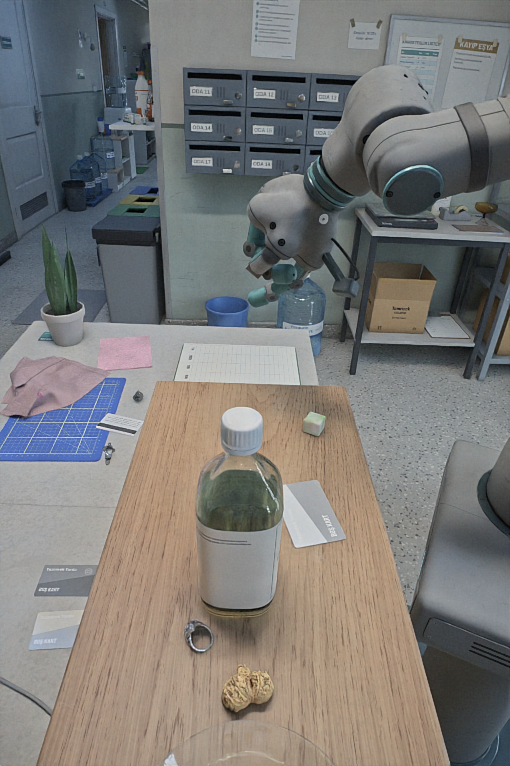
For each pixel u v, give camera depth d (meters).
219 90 2.118
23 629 0.642
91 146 6.517
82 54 6.003
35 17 4.662
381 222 2.282
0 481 0.872
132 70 8.488
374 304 2.575
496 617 0.514
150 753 0.320
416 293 2.537
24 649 0.619
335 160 0.490
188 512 0.503
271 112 2.165
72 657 0.372
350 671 0.372
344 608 0.418
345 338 3.065
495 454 0.746
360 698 0.356
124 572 0.439
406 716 0.346
